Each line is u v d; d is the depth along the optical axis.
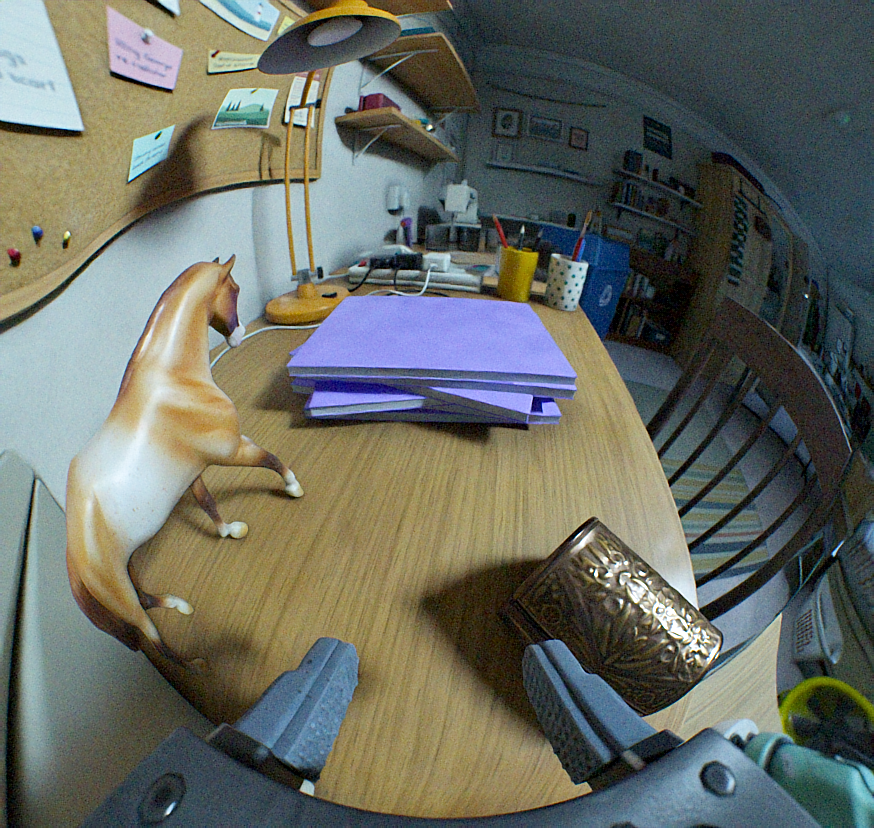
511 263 0.481
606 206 1.888
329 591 0.133
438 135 1.148
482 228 2.230
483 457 0.221
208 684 0.056
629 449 0.235
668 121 1.083
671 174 1.497
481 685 0.100
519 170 1.861
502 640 0.120
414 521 0.174
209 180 0.218
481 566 0.154
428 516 0.178
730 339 0.321
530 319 0.305
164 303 0.074
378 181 0.752
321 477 0.193
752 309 1.500
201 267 0.092
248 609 0.112
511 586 0.144
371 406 0.223
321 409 0.215
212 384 0.098
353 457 0.211
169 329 0.076
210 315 0.102
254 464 0.129
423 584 0.143
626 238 1.917
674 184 1.507
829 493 0.072
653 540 0.164
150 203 0.126
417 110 0.803
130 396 0.060
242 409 0.241
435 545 0.163
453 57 0.378
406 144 0.758
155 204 0.139
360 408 0.222
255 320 0.413
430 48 0.308
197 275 0.088
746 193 0.897
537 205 2.022
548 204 1.997
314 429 0.230
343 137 0.494
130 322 0.189
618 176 1.690
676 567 0.145
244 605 0.113
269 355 0.322
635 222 1.901
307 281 0.415
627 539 0.166
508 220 1.943
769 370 0.242
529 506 0.188
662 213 1.683
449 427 0.244
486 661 0.111
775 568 0.140
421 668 0.106
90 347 0.113
